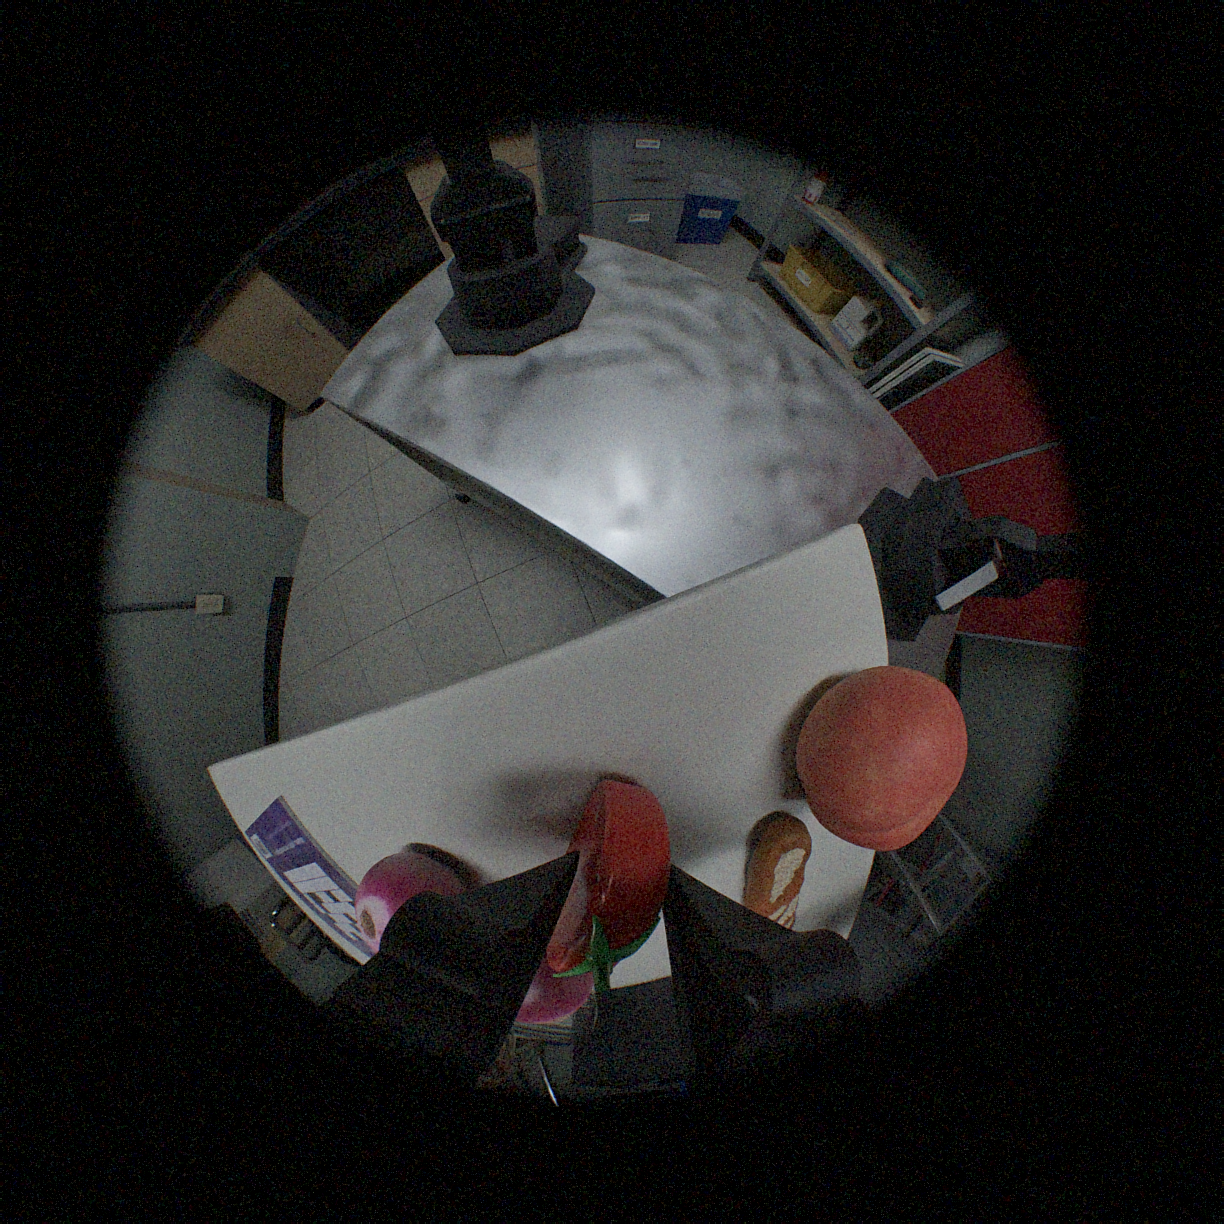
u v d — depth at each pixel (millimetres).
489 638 865
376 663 874
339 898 128
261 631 744
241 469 591
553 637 863
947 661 852
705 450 254
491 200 89
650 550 260
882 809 53
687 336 245
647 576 261
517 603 859
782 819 111
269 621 777
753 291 772
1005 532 92
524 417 253
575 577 854
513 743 120
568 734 120
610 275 239
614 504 258
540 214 427
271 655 818
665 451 254
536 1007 62
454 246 130
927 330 280
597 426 253
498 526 847
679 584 261
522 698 119
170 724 300
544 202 559
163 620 290
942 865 375
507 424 254
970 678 701
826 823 78
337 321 558
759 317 240
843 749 73
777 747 120
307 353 534
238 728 642
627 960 132
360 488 840
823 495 254
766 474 254
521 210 109
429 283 238
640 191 365
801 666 118
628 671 118
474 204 88
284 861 128
